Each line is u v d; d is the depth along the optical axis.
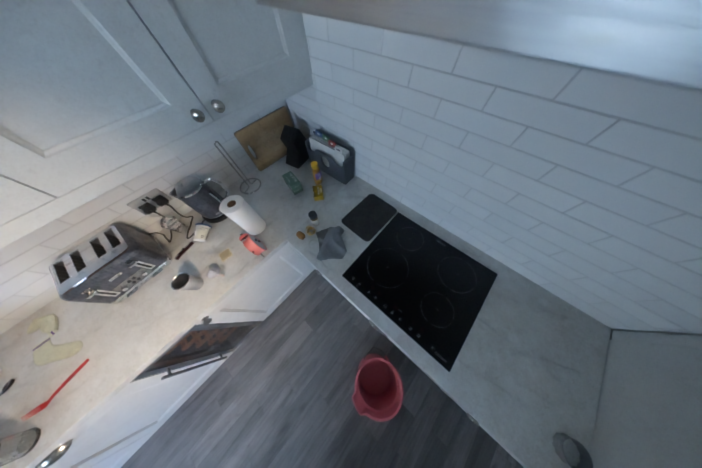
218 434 1.225
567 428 0.559
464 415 1.219
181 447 1.201
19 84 0.366
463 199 0.728
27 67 0.362
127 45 0.426
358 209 1.009
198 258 0.905
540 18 0.095
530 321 0.707
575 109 0.384
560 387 0.607
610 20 0.083
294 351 1.443
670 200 0.382
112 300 0.774
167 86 0.510
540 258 0.679
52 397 0.649
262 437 1.208
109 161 0.511
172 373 0.846
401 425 1.208
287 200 1.070
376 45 0.556
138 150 0.541
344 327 1.512
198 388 1.353
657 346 0.560
